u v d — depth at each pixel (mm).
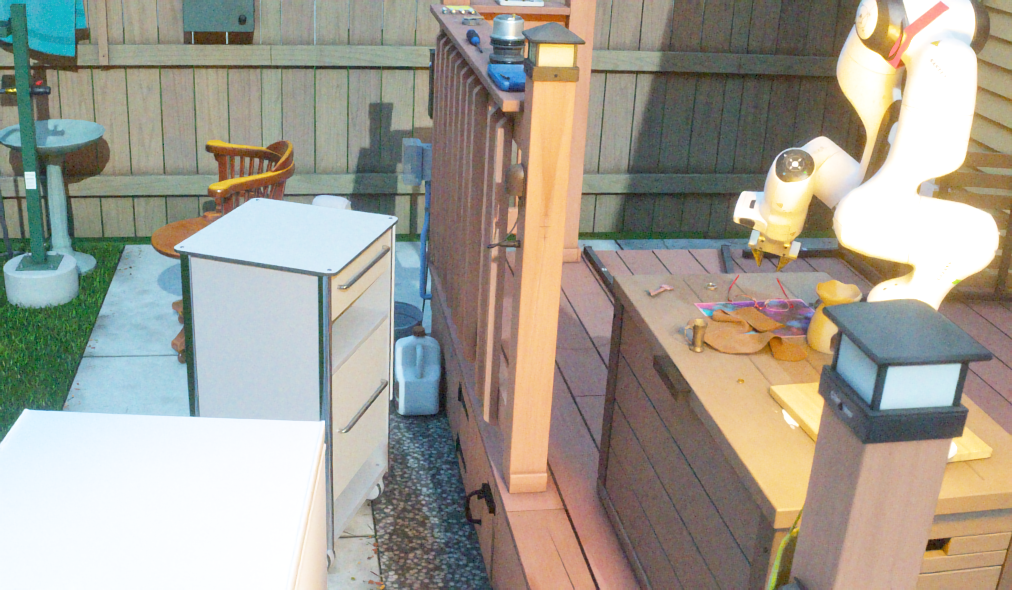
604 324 3601
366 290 3121
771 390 1955
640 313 2279
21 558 1612
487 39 3102
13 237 5092
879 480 975
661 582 2186
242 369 2819
